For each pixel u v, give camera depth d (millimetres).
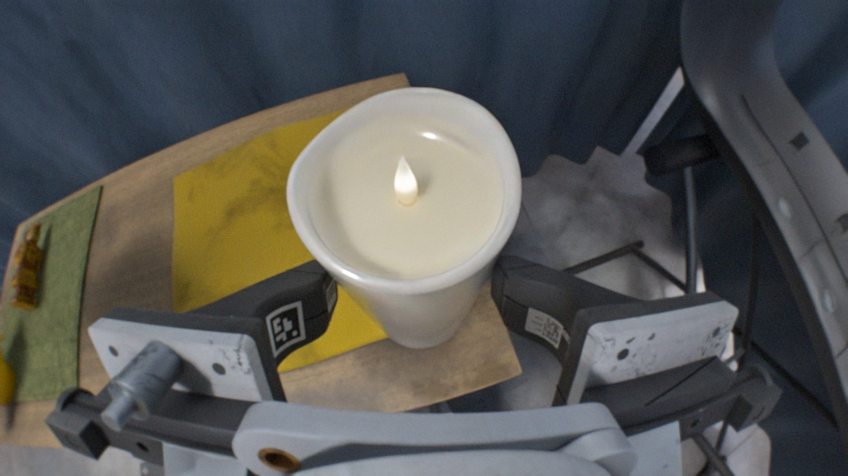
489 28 565
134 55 382
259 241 287
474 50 586
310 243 92
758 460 685
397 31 543
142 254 285
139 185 328
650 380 55
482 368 237
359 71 575
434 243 110
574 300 87
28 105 302
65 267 274
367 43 539
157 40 358
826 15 308
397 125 127
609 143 1096
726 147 344
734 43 416
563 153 1097
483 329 251
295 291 97
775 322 623
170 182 326
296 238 288
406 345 230
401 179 103
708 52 421
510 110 830
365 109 117
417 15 508
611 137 1070
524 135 900
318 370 238
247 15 422
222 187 317
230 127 359
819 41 350
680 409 51
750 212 689
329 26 461
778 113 418
